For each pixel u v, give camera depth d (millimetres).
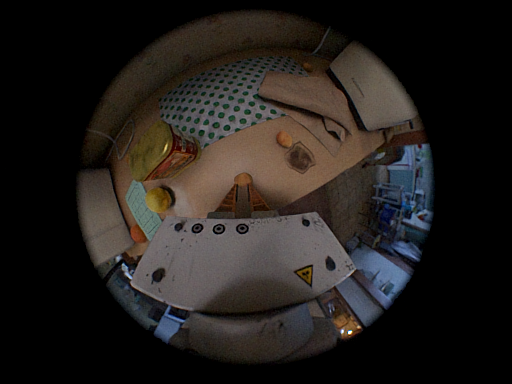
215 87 135
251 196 111
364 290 409
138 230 151
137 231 147
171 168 119
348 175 1140
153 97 114
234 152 164
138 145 68
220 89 137
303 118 158
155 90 110
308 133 168
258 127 160
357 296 476
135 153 69
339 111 128
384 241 865
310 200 1131
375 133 183
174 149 89
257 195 116
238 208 179
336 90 122
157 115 130
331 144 171
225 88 138
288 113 157
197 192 168
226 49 99
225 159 164
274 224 62
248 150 165
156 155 75
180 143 97
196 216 175
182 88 124
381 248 798
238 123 155
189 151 122
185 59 82
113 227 97
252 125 158
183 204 169
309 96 115
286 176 178
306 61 129
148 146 71
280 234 54
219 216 76
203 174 165
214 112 146
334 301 2102
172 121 138
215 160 163
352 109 153
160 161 82
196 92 132
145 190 154
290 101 124
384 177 1300
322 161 179
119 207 138
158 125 68
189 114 141
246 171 171
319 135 165
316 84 116
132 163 71
